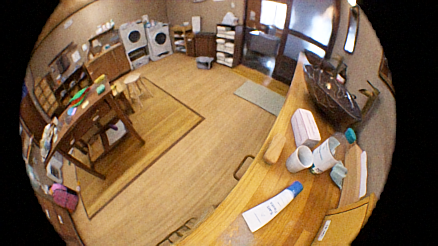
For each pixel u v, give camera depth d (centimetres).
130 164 98.5
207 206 77.0
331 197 15.3
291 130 33.0
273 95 163.4
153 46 246.8
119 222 56.4
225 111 143.4
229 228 17.3
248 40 219.7
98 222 46.7
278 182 23.1
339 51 57.1
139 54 275.3
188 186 88.3
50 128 29.8
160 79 201.9
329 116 30.3
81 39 107.5
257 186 23.2
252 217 17.8
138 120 137.4
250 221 17.2
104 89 59.3
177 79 197.3
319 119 35.5
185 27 221.8
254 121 132.1
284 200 17.4
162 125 131.4
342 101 33.4
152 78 207.7
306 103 41.9
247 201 21.1
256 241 14.1
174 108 149.2
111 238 39.8
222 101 155.4
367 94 13.4
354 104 25.0
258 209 18.7
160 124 132.5
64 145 37.5
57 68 79.7
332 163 15.4
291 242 11.2
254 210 18.8
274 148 25.9
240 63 234.7
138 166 98.0
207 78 195.3
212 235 16.3
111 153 104.7
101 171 88.0
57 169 56.4
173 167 99.4
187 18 226.5
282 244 11.7
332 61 80.7
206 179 92.4
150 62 272.2
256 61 254.8
